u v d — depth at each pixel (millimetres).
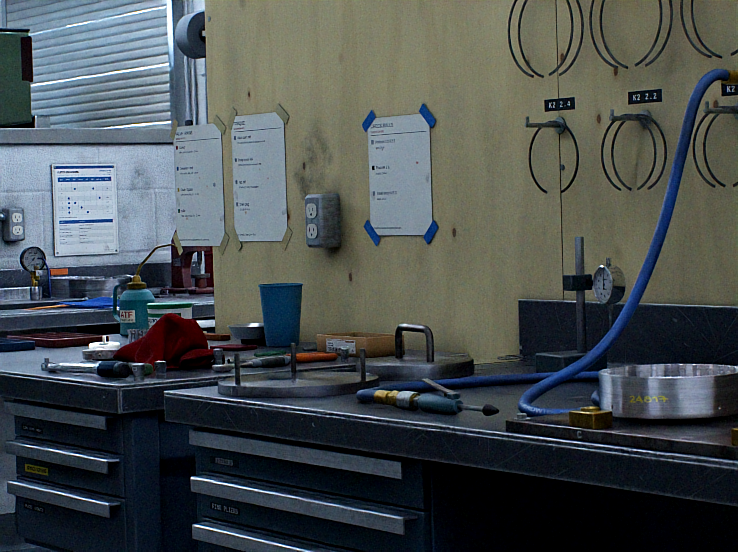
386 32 3519
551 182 3167
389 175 3530
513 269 3257
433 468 2388
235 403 2672
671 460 1979
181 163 4141
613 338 2413
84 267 6098
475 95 3318
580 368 2387
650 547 2612
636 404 2122
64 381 3101
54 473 3220
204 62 15335
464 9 3331
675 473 1975
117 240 6170
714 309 2869
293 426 2554
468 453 2252
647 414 2115
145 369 3096
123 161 6186
